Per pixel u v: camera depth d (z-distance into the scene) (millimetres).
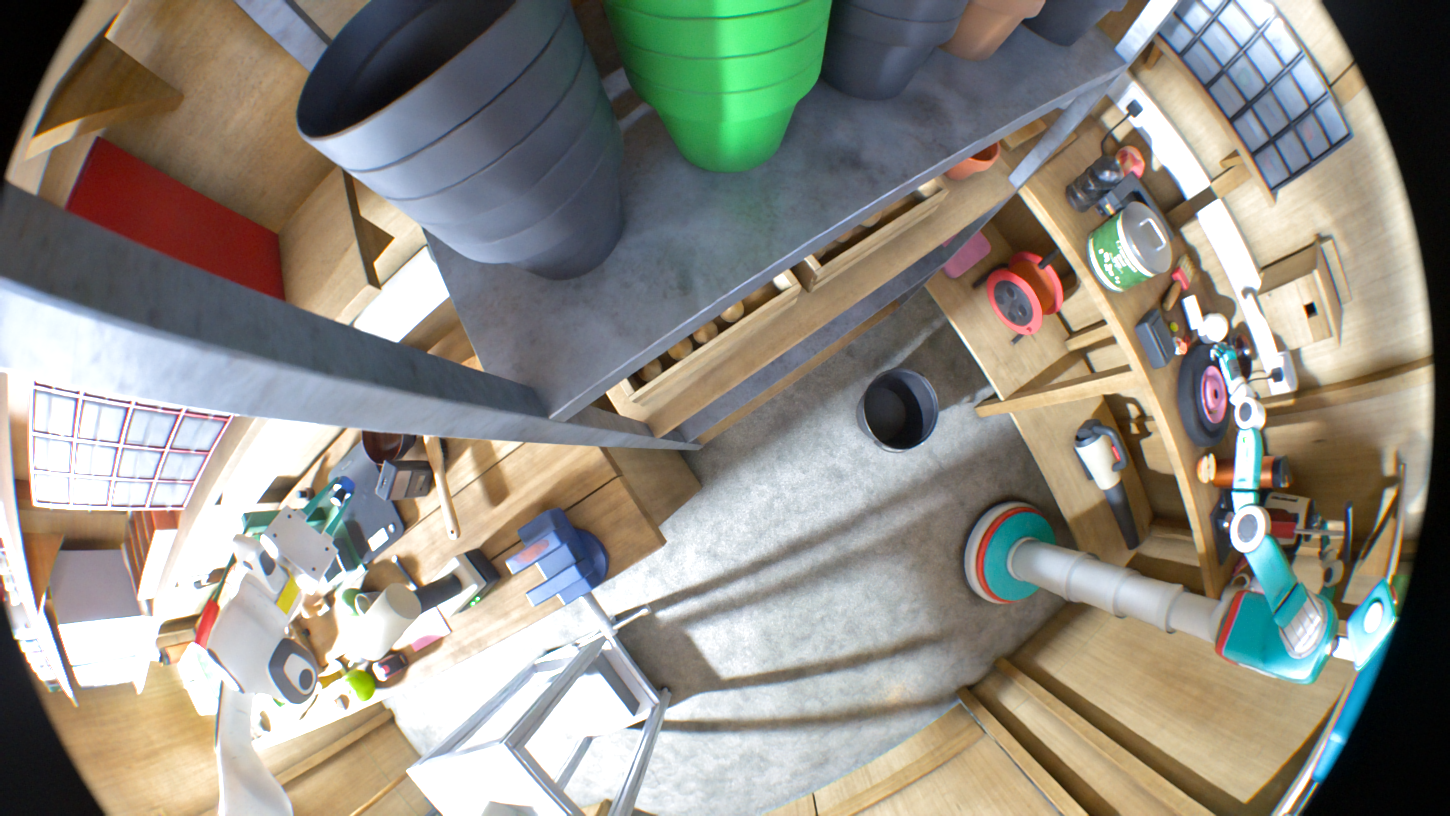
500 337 323
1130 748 566
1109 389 804
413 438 745
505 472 741
